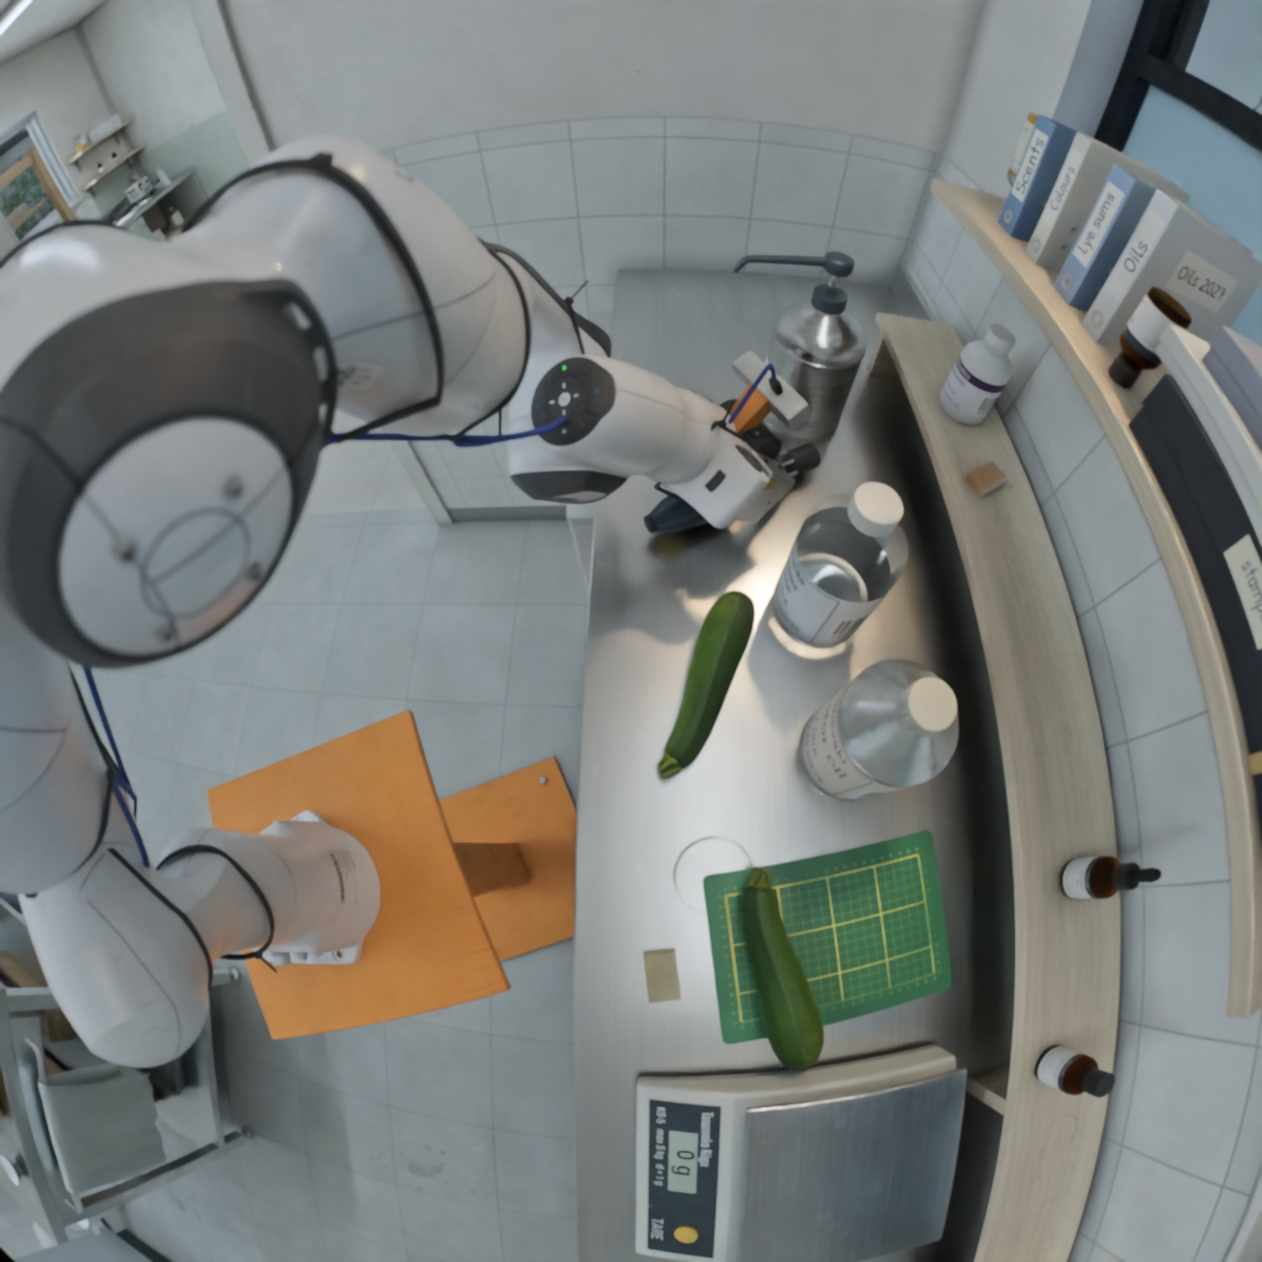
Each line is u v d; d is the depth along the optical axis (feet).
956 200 1.343
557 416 1.200
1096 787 1.269
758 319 2.642
